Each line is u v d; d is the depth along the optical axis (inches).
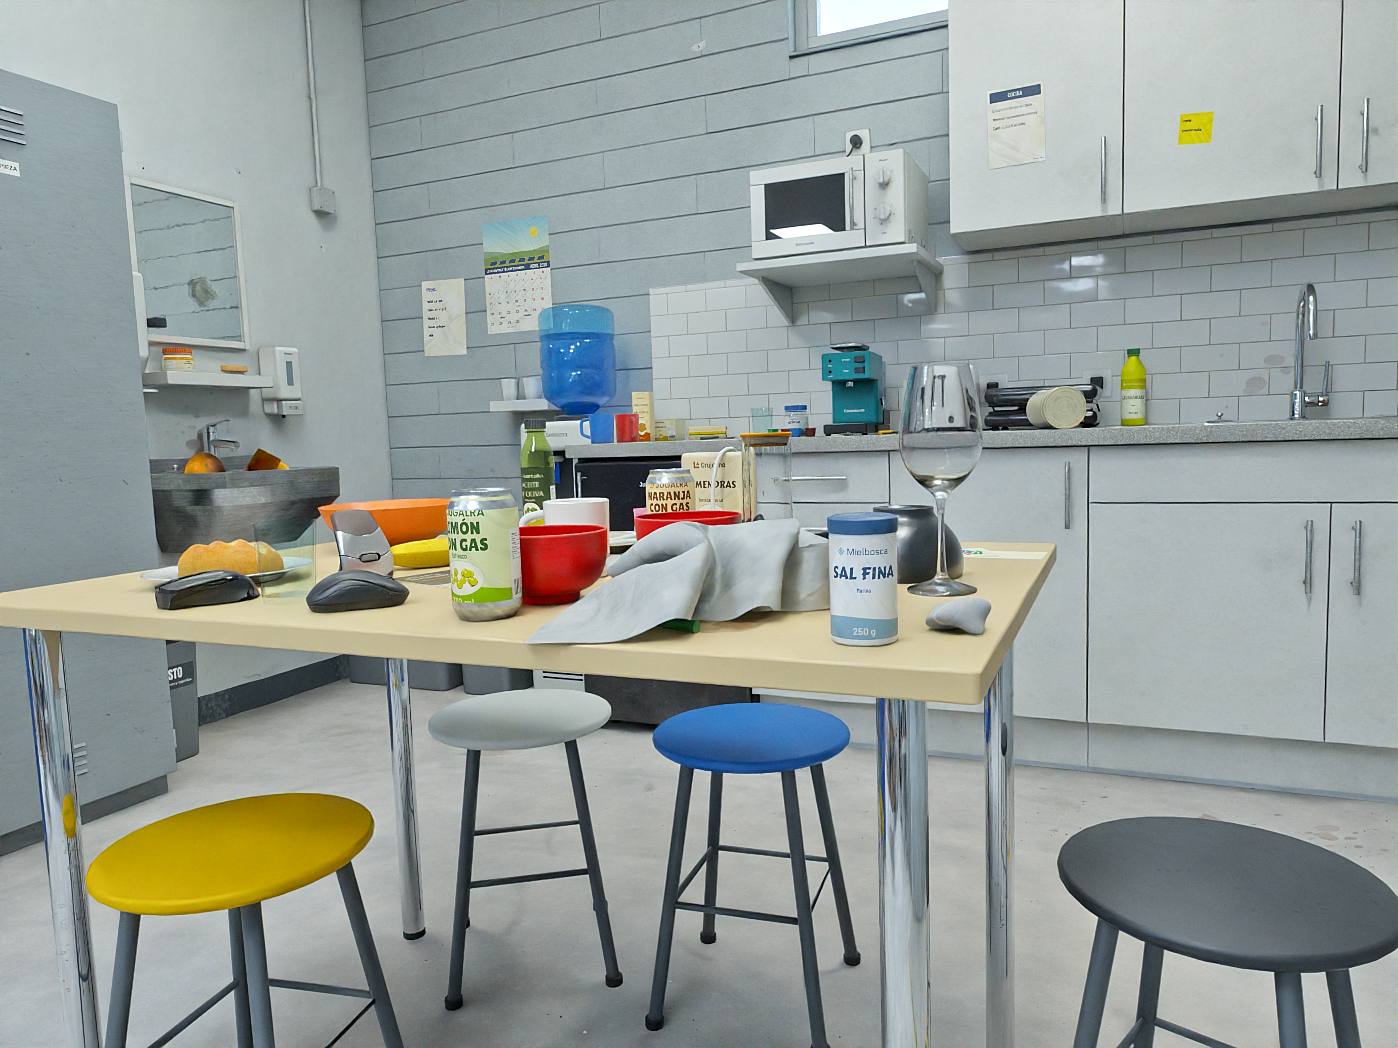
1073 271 113.38
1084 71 99.77
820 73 123.60
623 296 138.34
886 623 28.97
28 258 87.56
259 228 134.50
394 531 58.86
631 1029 58.65
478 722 63.62
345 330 149.39
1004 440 95.47
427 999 62.56
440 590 43.05
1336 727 87.74
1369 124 90.46
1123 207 100.30
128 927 43.55
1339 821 85.05
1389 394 102.09
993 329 117.70
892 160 105.57
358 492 152.20
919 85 118.70
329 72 145.98
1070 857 41.10
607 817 91.58
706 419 134.47
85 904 47.73
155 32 119.95
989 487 98.05
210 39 127.10
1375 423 82.86
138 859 44.00
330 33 146.10
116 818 95.57
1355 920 35.15
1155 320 110.40
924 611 34.26
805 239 110.44
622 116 135.44
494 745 60.01
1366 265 101.76
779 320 128.68
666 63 131.95
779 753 55.62
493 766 107.09
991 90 103.56
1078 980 62.19
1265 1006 58.78
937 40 117.32
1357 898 36.72
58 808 46.60
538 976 64.81
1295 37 92.11
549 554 36.87
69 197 90.89
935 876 77.26
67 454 90.92
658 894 75.83
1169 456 91.04
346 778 104.84
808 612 34.82
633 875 79.27
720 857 82.08
